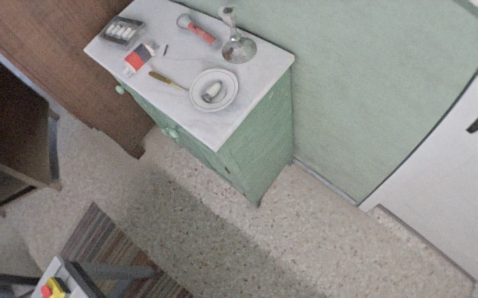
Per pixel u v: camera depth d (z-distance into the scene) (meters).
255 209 1.407
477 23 0.250
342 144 0.909
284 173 1.441
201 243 1.396
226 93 0.658
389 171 0.809
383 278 1.163
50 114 1.793
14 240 1.618
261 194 1.295
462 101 0.387
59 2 0.732
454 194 0.739
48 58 0.831
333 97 0.725
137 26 0.822
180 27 0.782
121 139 1.412
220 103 0.645
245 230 1.381
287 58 0.674
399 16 0.366
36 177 1.402
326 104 0.781
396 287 1.130
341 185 1.232
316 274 1.243
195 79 0.680
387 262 1.186
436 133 0.512
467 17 0.259
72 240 1.524
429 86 0.433
